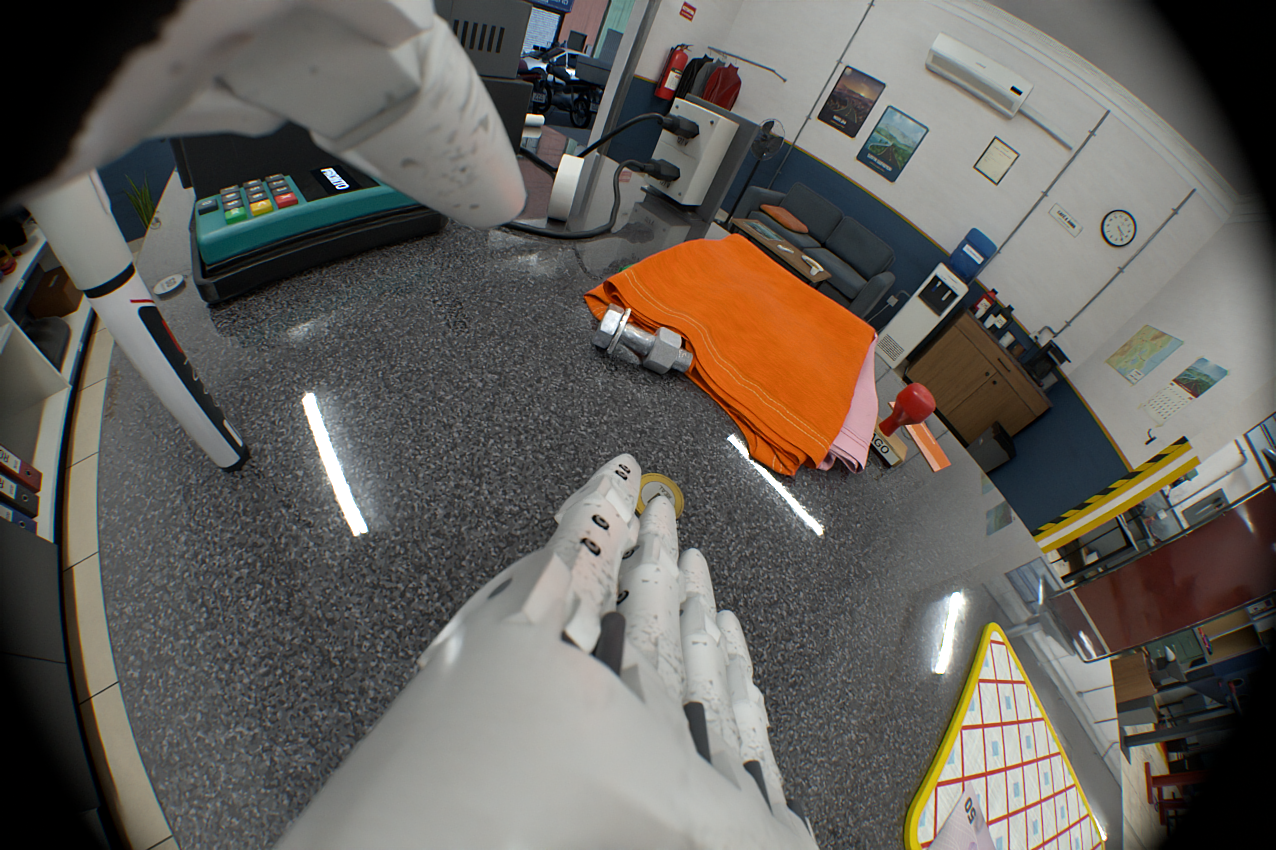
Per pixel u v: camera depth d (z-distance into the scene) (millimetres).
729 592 160
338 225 188
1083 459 1329
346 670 92
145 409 100
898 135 2173
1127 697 1075
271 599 93
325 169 192
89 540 447
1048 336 1962
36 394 413
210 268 132
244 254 146
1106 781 123
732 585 162
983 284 2231
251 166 202
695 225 443
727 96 2814
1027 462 1865
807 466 219
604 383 213
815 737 125
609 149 3109
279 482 117
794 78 2471
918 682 155
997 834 94
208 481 102
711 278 286
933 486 278
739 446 219
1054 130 1286
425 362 180
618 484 93
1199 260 819
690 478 192
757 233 2268
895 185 2406
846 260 2799
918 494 261
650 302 251
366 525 124
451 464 153
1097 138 1102
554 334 225
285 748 68
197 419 84
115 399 93
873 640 165
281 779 61
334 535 117
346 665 93
